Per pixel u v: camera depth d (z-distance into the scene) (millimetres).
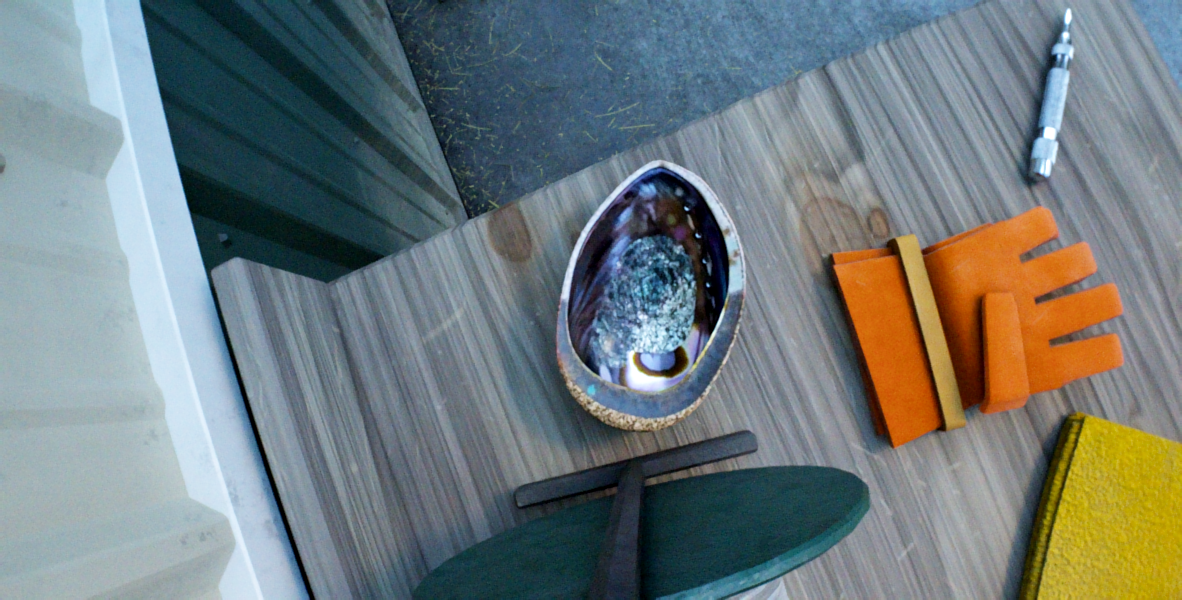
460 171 1344
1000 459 368
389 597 343
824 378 387
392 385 420
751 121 411
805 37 1287
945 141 394
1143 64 382
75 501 242
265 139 566
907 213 392
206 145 460
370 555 343
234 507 307
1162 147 375
